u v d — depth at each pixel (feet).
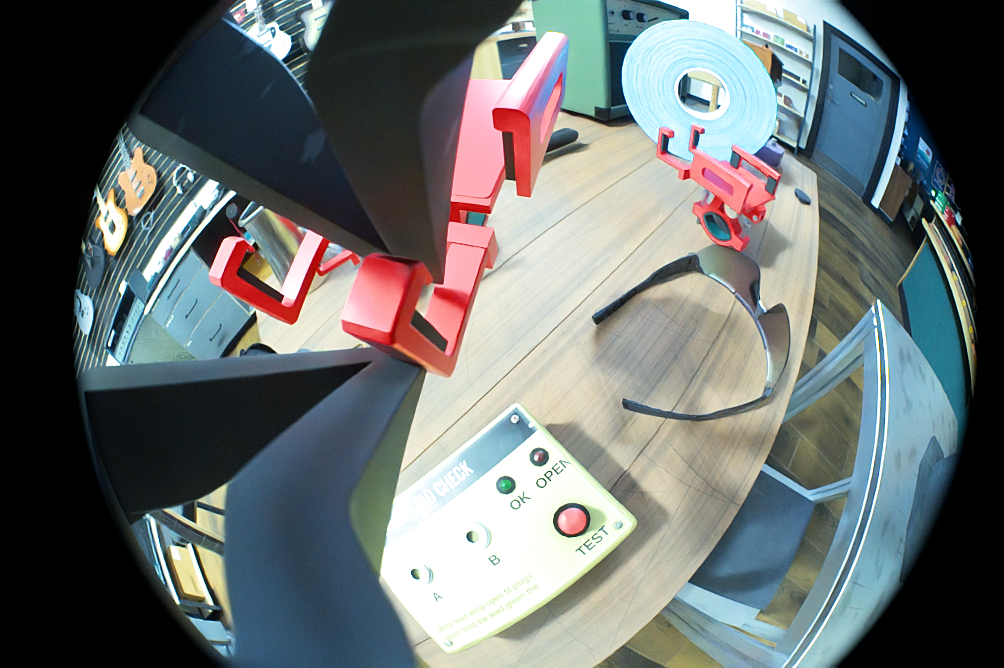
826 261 3.827
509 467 0.477
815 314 3.291
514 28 5.170
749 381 0.633
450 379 0.747
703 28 0.602
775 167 1.205
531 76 0.184
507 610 0.338
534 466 0.473
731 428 0.583
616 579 0.454
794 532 1.371
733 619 1.269
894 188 3.223
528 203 1.096
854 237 4.157
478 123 0.278
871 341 0.627
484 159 0.260
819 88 3.842
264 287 0.197
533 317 0.816
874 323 0.621
